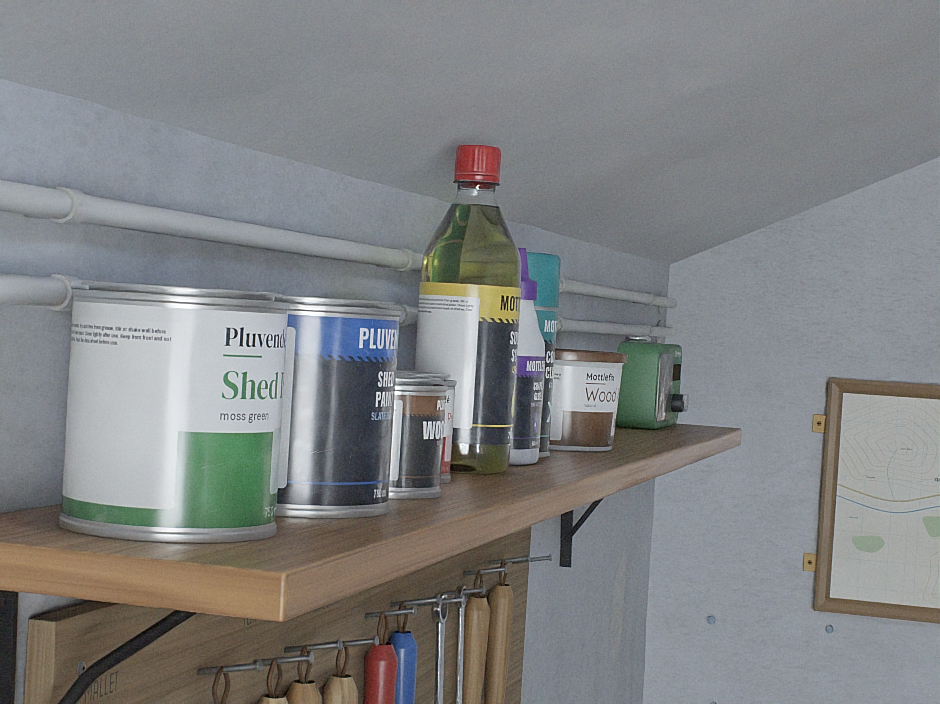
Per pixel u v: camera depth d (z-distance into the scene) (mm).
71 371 855
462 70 1186
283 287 1256
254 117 1115
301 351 955
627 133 1604
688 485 2768
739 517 2745
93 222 928
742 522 2743
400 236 1496
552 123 1451
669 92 1498
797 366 2721
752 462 2739
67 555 784
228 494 838
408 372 1247
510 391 1309
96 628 975
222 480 836
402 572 909
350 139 1257
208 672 1106
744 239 2742
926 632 2667
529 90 1310
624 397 2027
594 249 2233
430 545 953
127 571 775
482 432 1291
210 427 831
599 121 1510
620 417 2030
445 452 1208
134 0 846
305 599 777
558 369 1589
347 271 1380
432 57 1129
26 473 933
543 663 2111
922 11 1548
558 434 1594
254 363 845
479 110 1314
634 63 1349
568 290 1987
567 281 1964
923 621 2649
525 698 2032
